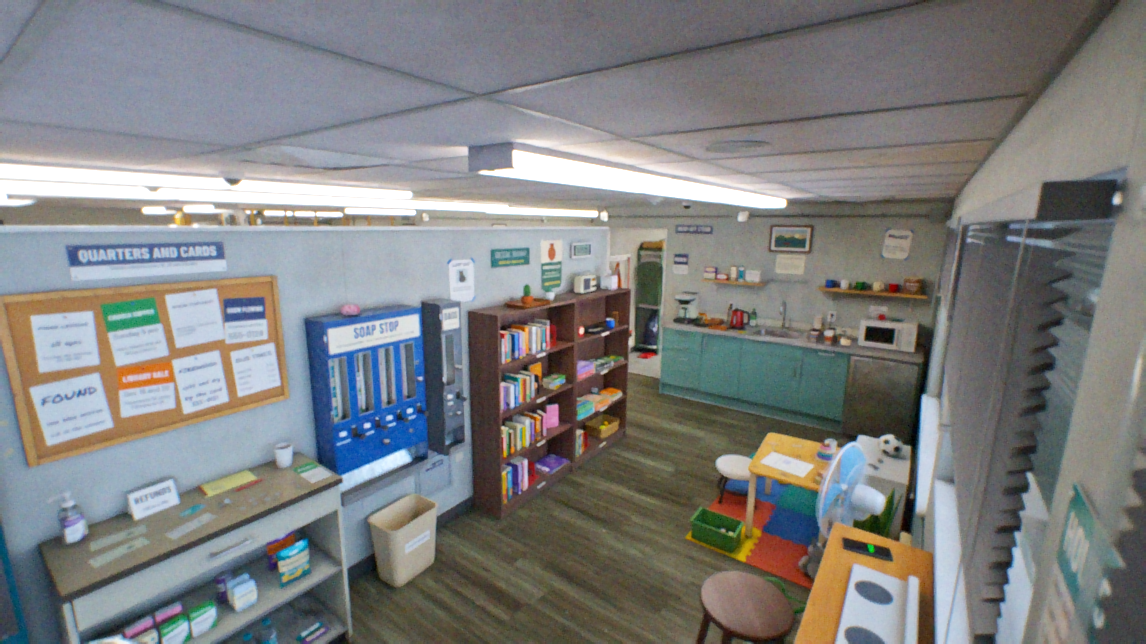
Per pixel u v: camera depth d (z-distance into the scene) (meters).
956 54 0.744
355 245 2.659
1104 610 0.277
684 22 0.634
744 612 1.742
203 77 0.893
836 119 1.204
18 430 1.728
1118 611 0.270
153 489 2.011
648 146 1.627
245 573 2.183
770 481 3.824
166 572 1.789
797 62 0.785
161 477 2.082
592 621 2.620
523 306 3.443
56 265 1.754
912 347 4.621
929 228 4.747
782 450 3.514
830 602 1.443
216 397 2.200
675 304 6.450
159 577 1.774
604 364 4.438
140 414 1.989
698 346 5.753
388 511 2.984
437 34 0.681
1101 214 0.489
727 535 3.149
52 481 1.814
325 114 1.193
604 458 4.447
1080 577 0.418
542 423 3.860
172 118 1.251
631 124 1.282
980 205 1.887
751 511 3.288
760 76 0.860
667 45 0.717
